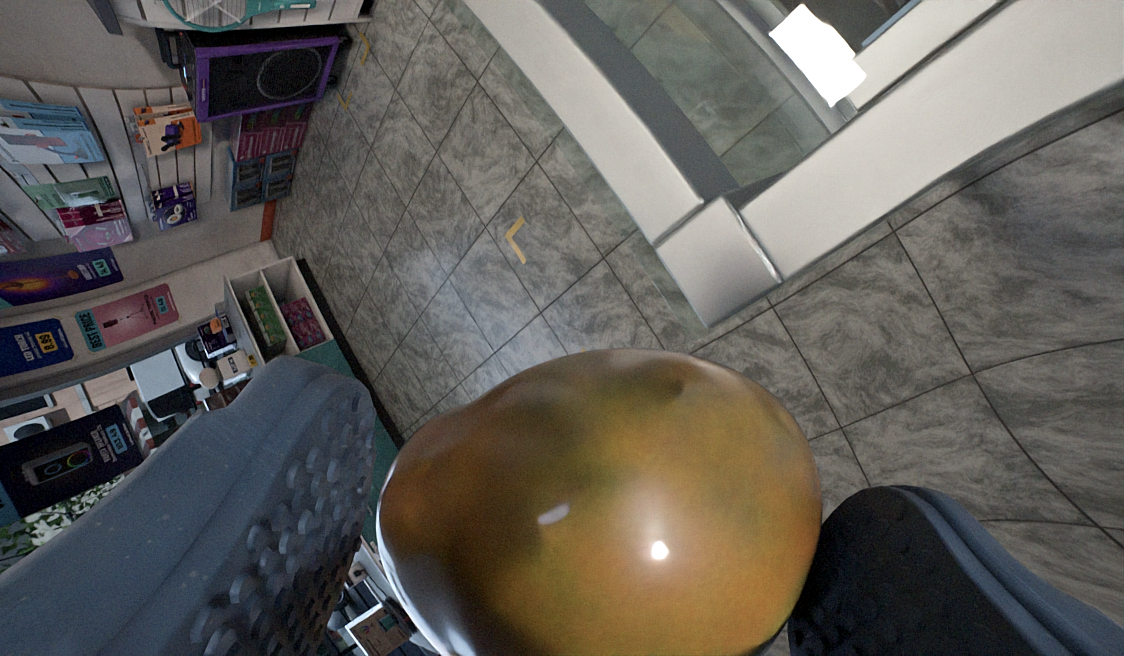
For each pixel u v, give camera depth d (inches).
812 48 10.04
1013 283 27.14
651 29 39.52
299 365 2.14
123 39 58.38
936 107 2.71
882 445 37.80
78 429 89.26
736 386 2.44
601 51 4.76
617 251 51.73
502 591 2.02
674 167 4.42
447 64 58.51
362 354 108.97
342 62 75.27
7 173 65.72
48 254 80.79
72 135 59.69
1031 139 24.54
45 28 54.50
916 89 2.75
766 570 2.01
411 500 2.49
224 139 87.01
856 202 3.38
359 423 2.45
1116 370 25.85
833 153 3.37
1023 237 26.07
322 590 2.22
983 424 30.97
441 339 82.17
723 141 39.53
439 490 2.34
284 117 85.24
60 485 84.41
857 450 39.79
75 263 85.91
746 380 2.57
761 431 2.26
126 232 81.07
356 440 2.53
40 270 82.73
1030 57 2.39
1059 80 2.37
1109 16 2.26
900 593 2.04
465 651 2.30
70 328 93.17
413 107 66.19
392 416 109.61
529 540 2.00
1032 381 28.15
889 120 2.95
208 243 113.12
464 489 2.24
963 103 2.61
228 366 103.16
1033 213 25.45
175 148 72.72
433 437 2.68
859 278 35.35
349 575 101.12
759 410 2.36
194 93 58.72
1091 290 25.18
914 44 2.92
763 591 2.01
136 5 44.01
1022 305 27.19
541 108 51.44
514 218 60.40
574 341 60.88
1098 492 28.40
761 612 2.02
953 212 28.31
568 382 2.36
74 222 73.04
